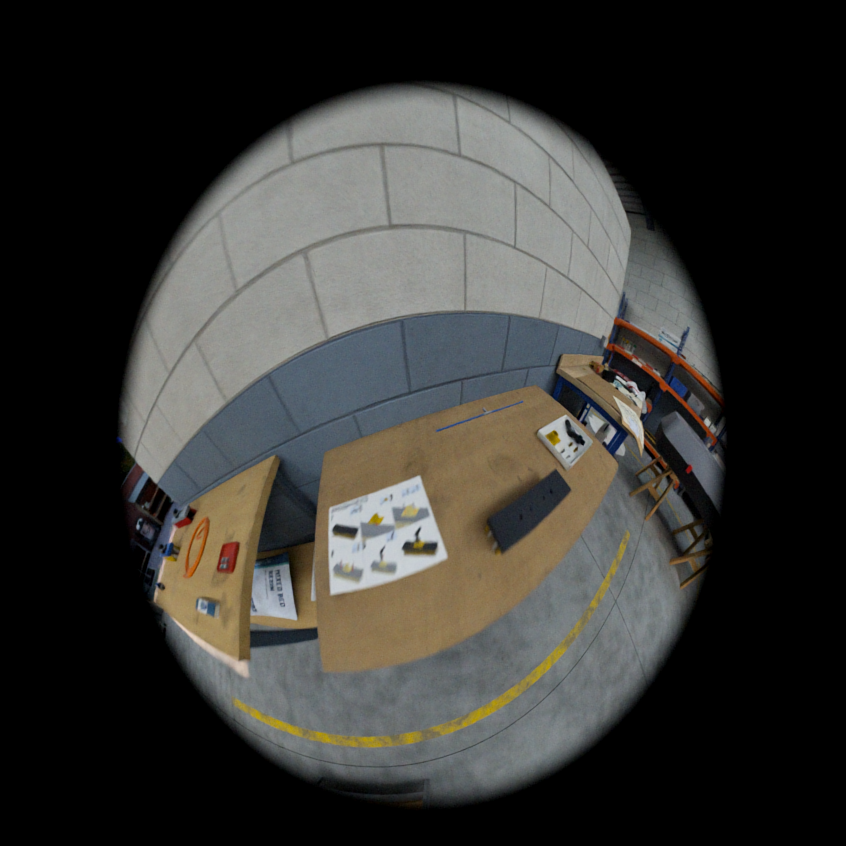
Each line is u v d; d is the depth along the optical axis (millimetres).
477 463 446
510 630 573
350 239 205
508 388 687
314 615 554
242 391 280
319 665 447
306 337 305
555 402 620
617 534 652
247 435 354
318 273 226
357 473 463
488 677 416
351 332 353
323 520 365
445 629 205
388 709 323
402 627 212
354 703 322
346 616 220
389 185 139
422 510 372
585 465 374
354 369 415
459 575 269
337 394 439
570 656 315
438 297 365
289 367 325
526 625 563
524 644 490
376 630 207
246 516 277
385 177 123
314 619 539
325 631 192
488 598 230
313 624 518
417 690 414
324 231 169
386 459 489
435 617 222
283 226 114
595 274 335
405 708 334
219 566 156
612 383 600
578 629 403
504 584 241
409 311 369
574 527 270
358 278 273
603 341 684
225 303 130
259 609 436
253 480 368
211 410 230
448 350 481
